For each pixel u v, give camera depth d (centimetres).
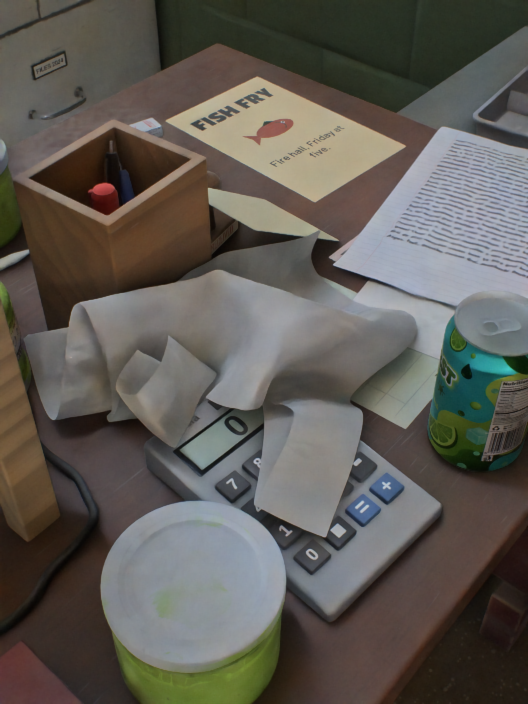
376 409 65.1
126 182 66.7
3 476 52.3
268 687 50.0
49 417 64.6
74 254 60.8
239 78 101.9
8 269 76.9
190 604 45.2
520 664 126.8
